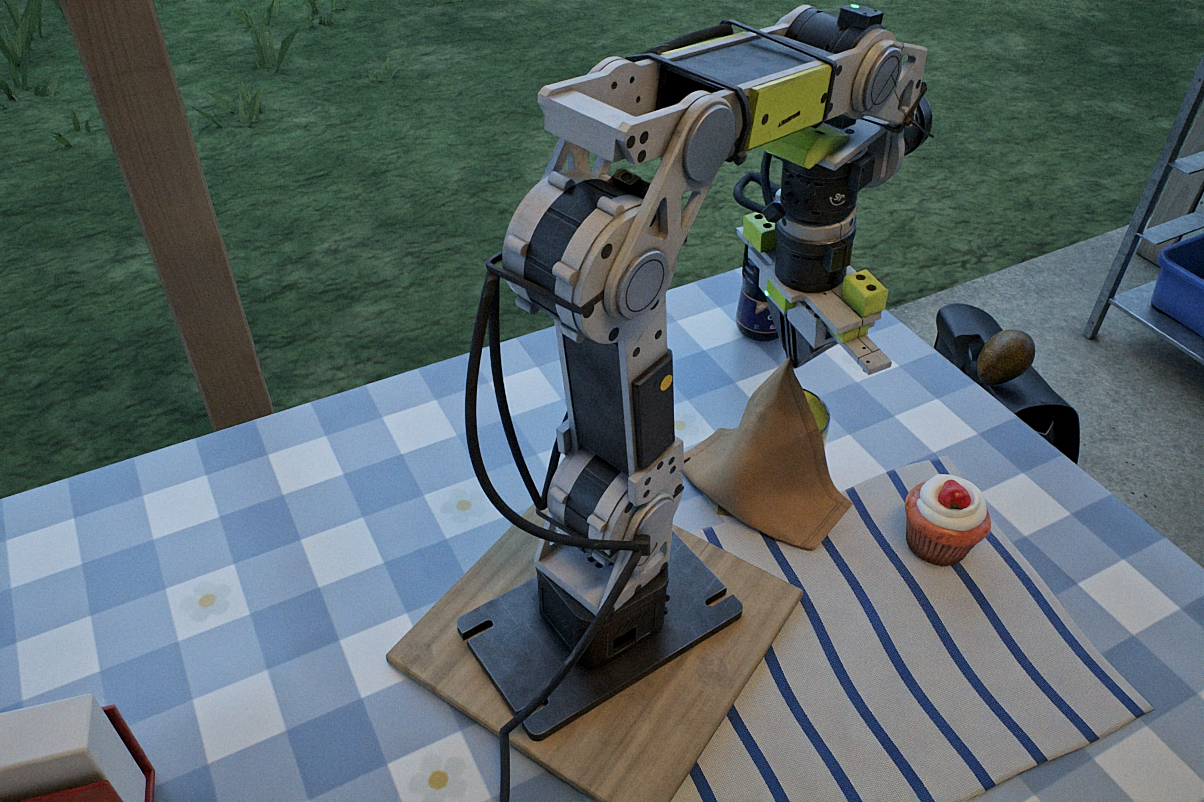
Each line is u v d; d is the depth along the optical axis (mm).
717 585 837
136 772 701
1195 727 767
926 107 744
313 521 916
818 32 636
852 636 826
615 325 559
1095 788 730
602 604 723
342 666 801
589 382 638
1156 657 814
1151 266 2568
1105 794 726
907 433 1011
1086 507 937
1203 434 2096
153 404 2181
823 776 734
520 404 1039
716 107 512
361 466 969
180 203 1211
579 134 504
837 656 811
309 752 745
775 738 756
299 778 730
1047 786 730
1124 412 2146
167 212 1210
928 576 874
